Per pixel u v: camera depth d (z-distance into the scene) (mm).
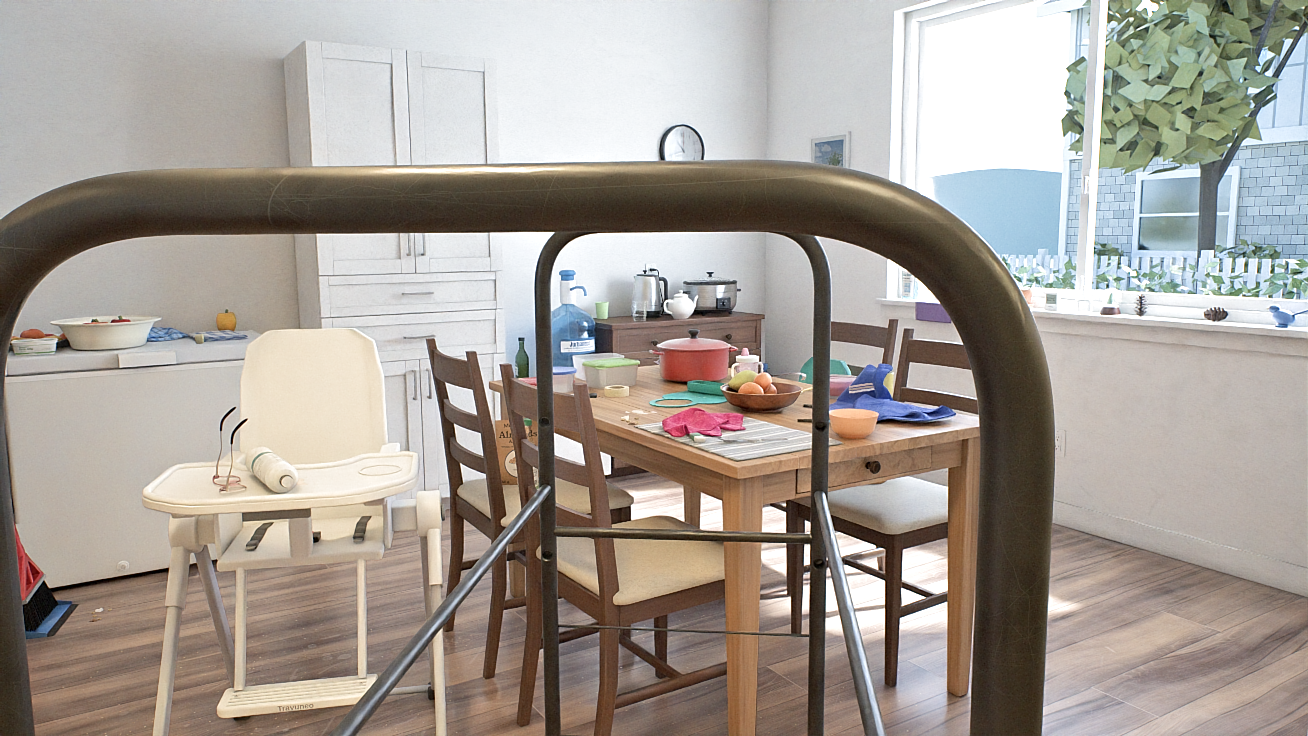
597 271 4937
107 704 2506
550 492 1651
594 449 1970
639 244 5054
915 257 371
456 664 2717
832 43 4906
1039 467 375
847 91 4839
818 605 1621
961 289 369
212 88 3892
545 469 1643
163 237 3857
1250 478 3303
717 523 4013
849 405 2610
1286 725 2354
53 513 3253
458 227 394
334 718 2420
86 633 2956
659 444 2231
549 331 1615
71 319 3483
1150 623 2964
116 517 3356
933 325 4471
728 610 2092
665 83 5029
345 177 393
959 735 2314
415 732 2348
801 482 2130
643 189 377
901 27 4564
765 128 5412
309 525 1958
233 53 3919
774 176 372
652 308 4880
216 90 3900
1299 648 2783
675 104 5076
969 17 4317
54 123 3621
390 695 2506
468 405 4170
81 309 3734
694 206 376
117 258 3780
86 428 3277
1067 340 3871
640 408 2634
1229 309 3406
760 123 5390
